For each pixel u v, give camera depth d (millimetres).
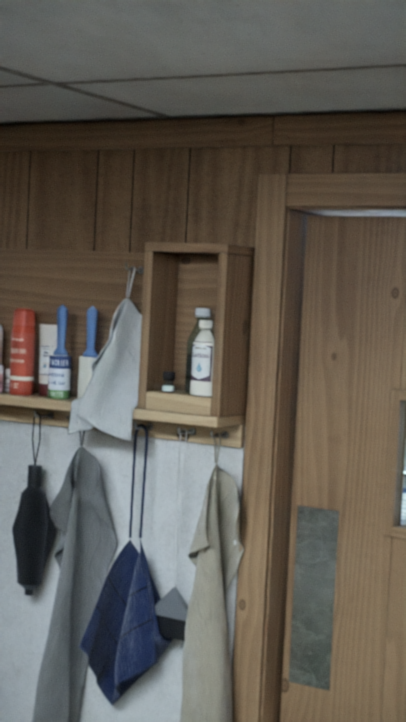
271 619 2751
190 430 2790
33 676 3059
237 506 2737
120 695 2904
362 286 2682
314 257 2738
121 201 2907
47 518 2956
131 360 2821
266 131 2698
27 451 3055
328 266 2721
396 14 1704
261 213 2708
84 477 2933
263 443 2717
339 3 1660
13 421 3075
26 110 2819
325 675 2745
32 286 3030
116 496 2924
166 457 2852
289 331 2728
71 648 2918
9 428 3082
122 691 2905
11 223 3073
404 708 2655
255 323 2721
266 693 2755
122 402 2757
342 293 2706
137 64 2175
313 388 2746
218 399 2643
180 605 2768
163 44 1976
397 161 2561
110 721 2946
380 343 2664
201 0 1688
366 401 2683
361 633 2701
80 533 2938
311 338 2746
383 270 2657
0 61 2239
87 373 2859
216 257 2768
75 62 2195
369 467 2683
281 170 2695
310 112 2643
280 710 2824
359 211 2659
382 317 2660
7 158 3075
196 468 2812
